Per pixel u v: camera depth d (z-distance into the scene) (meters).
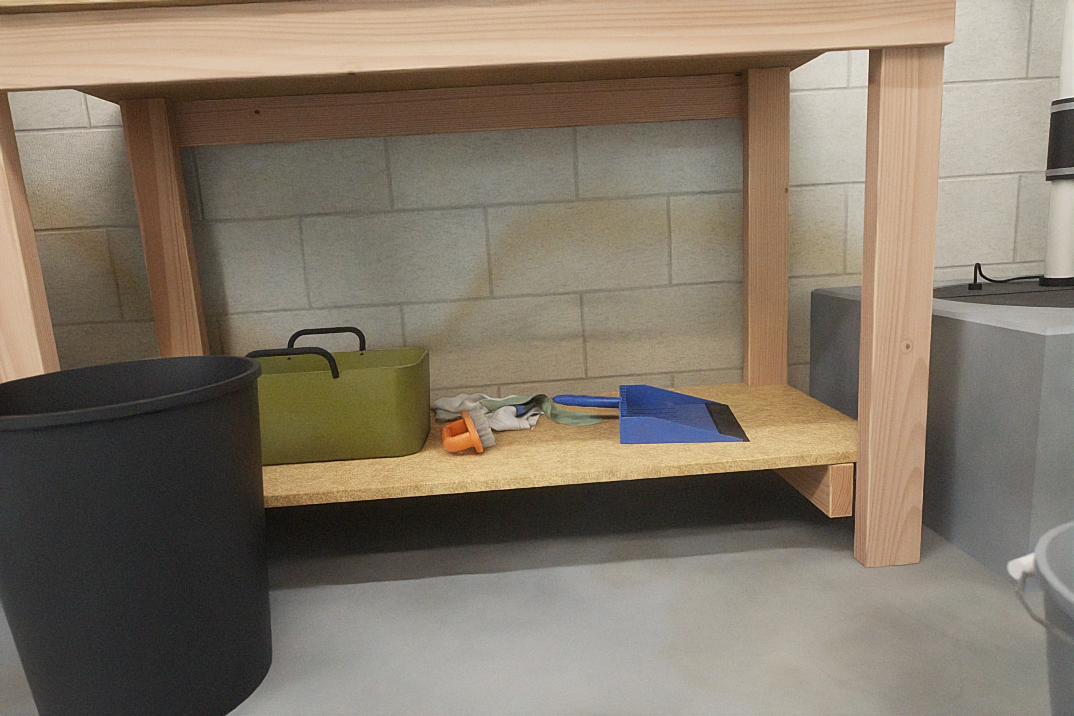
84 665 0.731
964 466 1.085
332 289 1.517
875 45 0.907
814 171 1.530
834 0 0.894
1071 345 0.910
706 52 0.896
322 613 1.032
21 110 1.415
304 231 1.491
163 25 0.854
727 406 1.367
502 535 1.262
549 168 1.496
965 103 1.522
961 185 1.555
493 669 0.875
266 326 1.524
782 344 1.512
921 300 0.994
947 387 1.114
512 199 1.504
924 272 0.987
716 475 1.495
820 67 1.490
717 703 0.789
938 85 0.940
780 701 0.786
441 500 1.447
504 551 1.198
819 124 1.512
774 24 0.895
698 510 1.319
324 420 1.152
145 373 0.964
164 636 0.751
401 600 1.056
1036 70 1.517
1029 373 0.938
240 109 1.396
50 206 1.452
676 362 1.593
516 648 0.916
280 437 1.158
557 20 0.879
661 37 0.890
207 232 1.480
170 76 0.865
